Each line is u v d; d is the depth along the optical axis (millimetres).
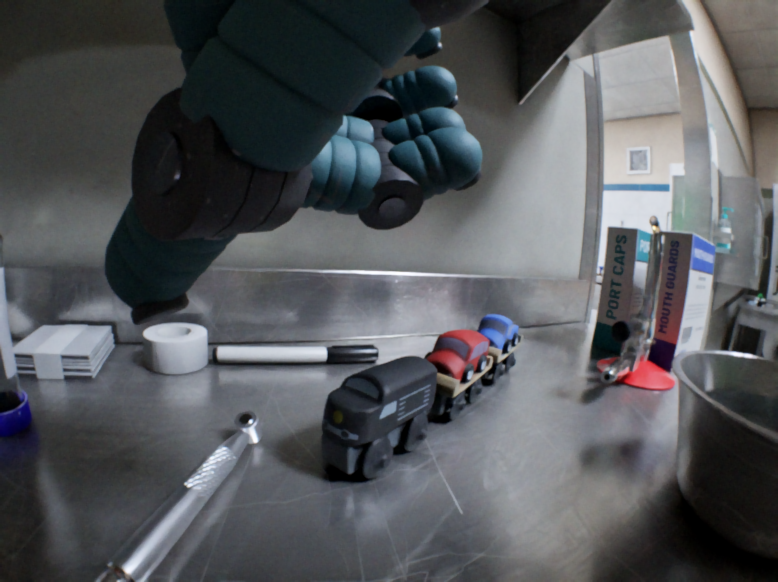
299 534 103
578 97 476
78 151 218
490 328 265
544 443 173
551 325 489
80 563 58
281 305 315
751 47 1133
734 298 1302
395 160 68
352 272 340
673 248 288
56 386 157
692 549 74
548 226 477
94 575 57
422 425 164
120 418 149
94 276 234
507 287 435
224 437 157
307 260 335
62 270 218
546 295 474
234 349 253
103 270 237
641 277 347
